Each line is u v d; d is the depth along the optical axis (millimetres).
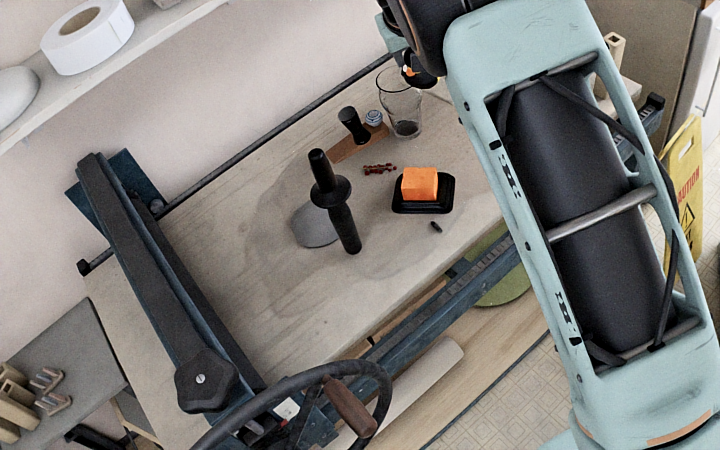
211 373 633
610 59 252
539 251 264
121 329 1013
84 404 1071
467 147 1107
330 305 949
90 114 1031
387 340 917
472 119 274
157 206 1215
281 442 729
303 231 1039
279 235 1072
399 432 1395
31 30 857
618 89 253
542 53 252
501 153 262
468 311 1570
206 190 1200
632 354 265
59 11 873
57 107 744
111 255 1186
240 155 1283
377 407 841
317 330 923
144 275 802
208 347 720
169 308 753
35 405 1093
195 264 1073
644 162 260
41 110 732
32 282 1146
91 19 818
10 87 733
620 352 270
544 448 531
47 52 744
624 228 265
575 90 266
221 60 1162
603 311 272
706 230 1774
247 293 1002
